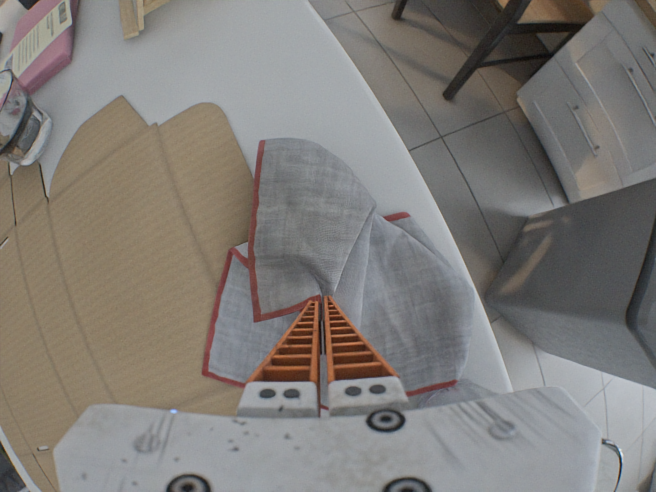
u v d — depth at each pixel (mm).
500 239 979
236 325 222
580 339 585
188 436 54
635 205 456
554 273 656
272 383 82
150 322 223
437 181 989
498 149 1000
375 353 101
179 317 224
